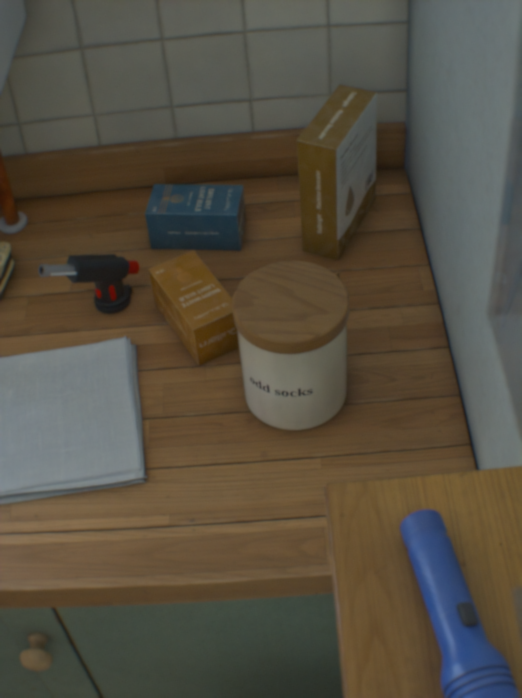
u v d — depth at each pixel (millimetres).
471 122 885
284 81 1224
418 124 1193
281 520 954
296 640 1085
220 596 932
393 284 1168
